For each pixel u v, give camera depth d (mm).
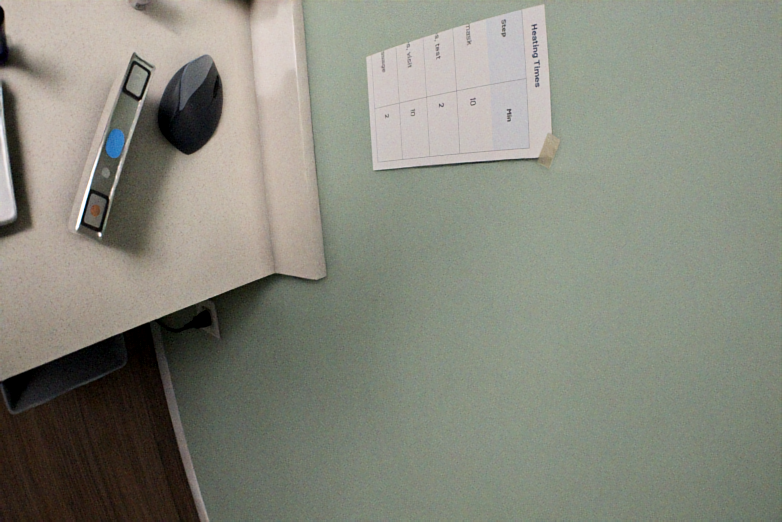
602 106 259
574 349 307
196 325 755
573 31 262
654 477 272
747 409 216
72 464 929
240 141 488
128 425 1089
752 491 215
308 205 467
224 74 461
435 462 436
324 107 449
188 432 1131
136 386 1117
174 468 1221
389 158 396
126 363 1090
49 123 298
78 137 324
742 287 212
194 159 436
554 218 300
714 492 237
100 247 349
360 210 441
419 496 465
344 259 473
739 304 215
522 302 332
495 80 309
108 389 1039
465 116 333
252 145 504
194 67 364
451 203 362
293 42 434
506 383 356
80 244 332
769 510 204
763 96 183
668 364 255
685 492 254
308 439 616
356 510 566
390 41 372
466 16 315
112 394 1049
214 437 951
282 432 673
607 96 255
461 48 324
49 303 306
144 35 371
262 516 845
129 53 359
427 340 411
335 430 557
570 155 283
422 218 387
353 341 491
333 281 495
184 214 429
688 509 253
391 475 493
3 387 571
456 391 397
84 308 336
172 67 403
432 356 410
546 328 321
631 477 286
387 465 494
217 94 437
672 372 254
